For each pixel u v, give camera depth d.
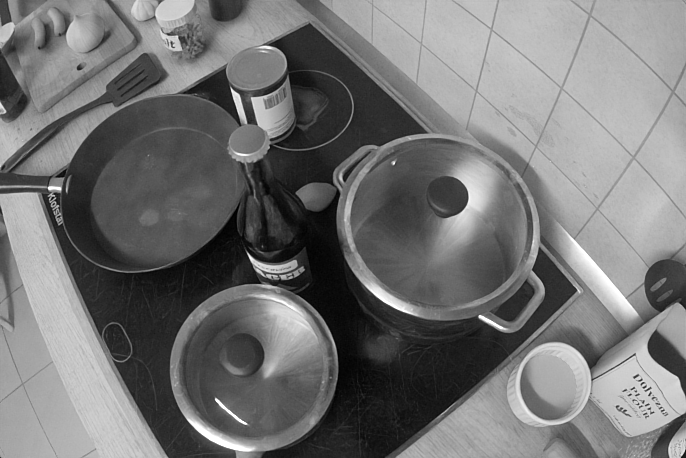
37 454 1.304
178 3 0.703
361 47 0.756
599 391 0.489
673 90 0.342
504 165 0.518
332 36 0.786
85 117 0.734
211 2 0.780
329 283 0.596
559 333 0.562
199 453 0.509
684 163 0.372
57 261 0.623
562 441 0.469
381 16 0.673
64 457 1.313
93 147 0.656
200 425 0.439
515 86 0.530
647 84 0.367
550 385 0.520
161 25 0.701
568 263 0.601
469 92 0.610
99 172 0.669
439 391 0.535
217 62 0.770
